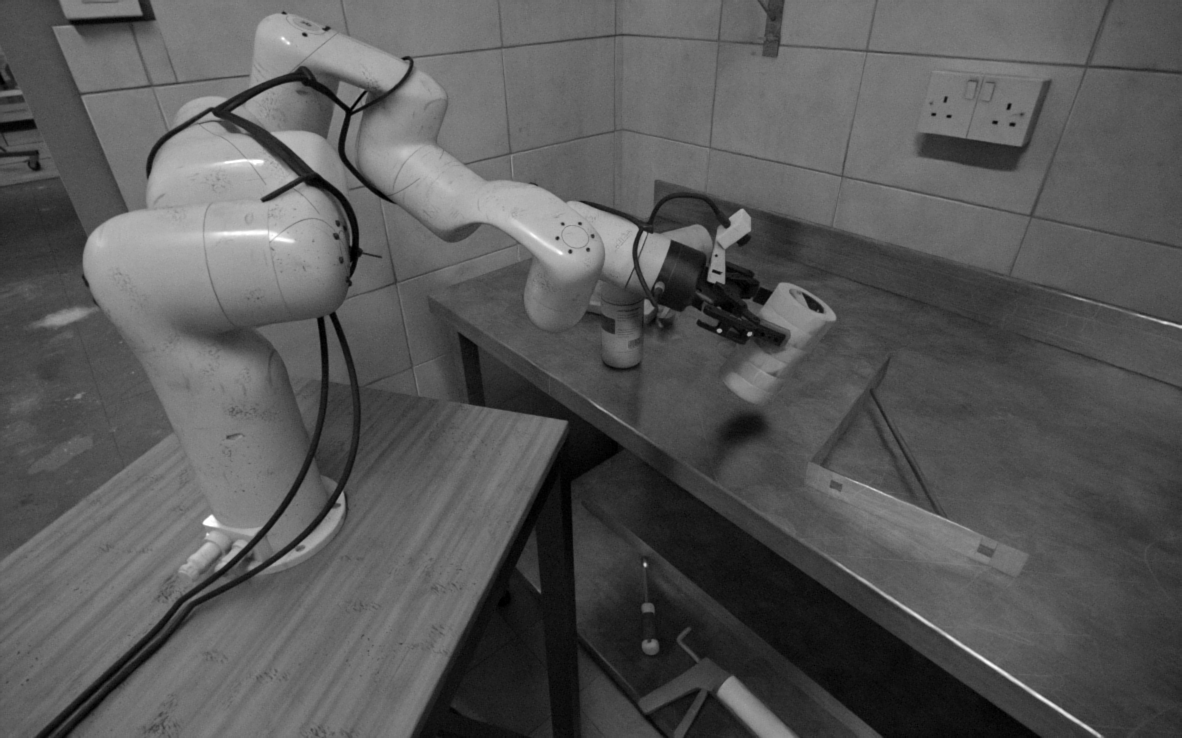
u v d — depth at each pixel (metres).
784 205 1.236
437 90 0.680
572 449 1.871
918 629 0.550
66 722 0.451
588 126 1.433
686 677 1.129
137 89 0.888
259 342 0.519
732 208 1.260
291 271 0.442
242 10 0.929
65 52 0.824
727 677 1.099
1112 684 0.491
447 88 1.181
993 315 0.957
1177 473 0.684
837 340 0.943
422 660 0.485
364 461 0.685
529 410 1.680
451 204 0.678
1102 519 0.632
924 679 1.120
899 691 1.096
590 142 1.455
